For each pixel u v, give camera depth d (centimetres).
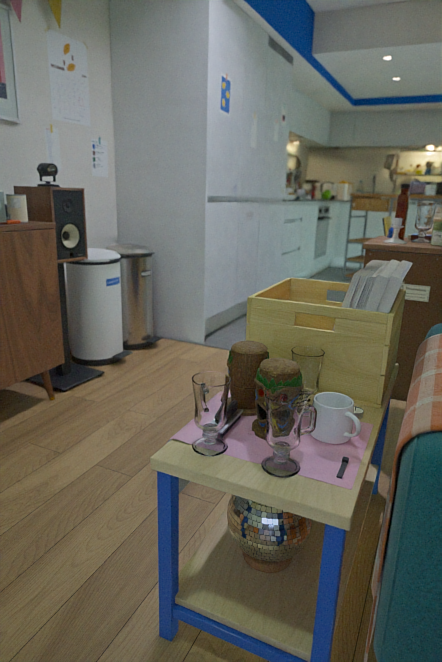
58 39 240.9
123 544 128.3
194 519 138.9
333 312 111.5
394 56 393.1
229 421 99.0
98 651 98.3
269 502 79.6
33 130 235.2
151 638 101.6
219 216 293.6
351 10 374.2
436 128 568.2
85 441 180.1
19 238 179.9
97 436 184.0
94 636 101.6
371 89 515.2
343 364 113.6
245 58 294.1
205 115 261.6
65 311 230.4
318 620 82.5
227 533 118.0
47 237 192.5
